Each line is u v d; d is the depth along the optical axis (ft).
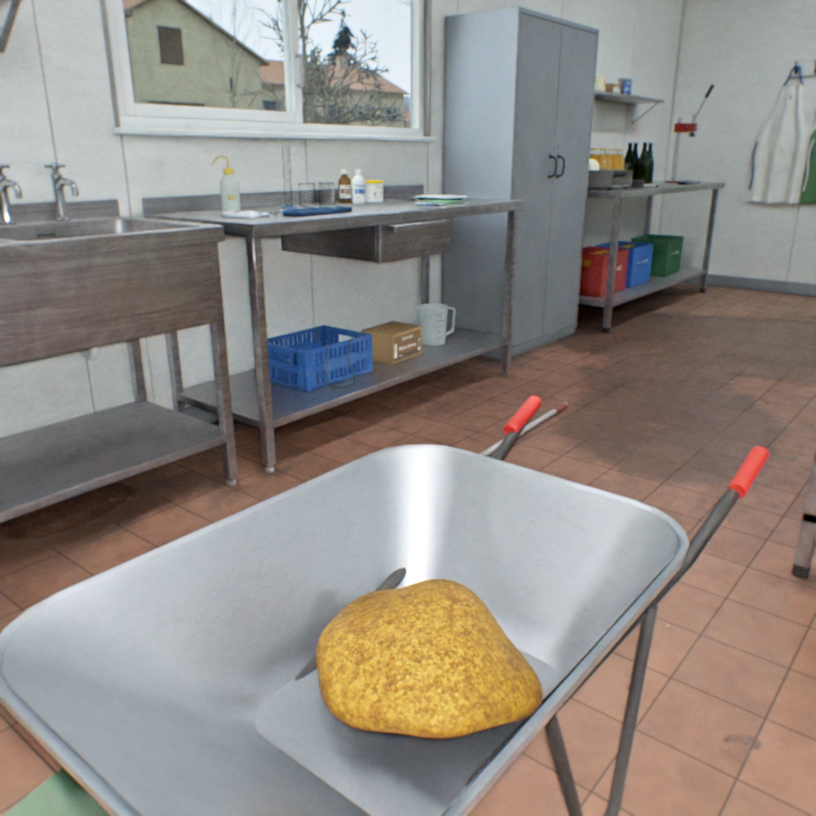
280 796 2.796
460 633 3.384
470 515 4.430
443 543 4.478
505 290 12.312
